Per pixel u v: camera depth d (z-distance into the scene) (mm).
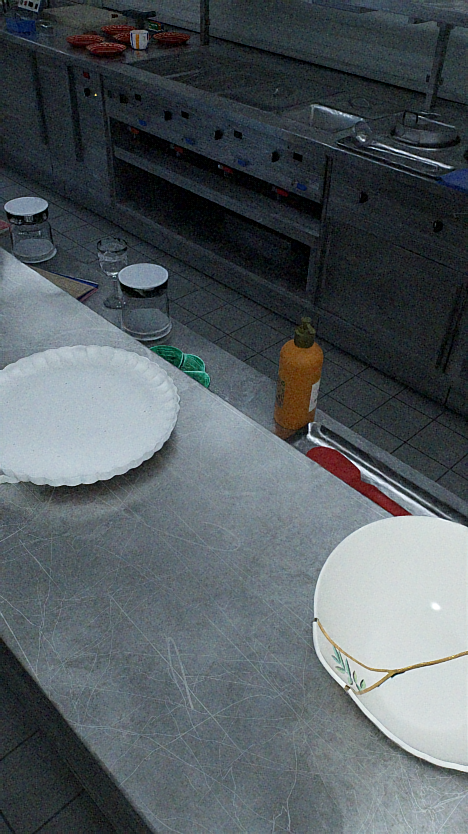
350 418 2741
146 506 648
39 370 778
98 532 622
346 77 3320
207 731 487
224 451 710
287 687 514
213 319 3274
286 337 3175
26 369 777
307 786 460
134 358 792
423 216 2429
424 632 543
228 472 687
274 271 3287
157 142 3846
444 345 2592
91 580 582
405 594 560
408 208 2459
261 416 1343
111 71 3301
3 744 1720
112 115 3488
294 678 520
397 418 2751
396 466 1246
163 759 471
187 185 3337
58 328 877
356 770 469
